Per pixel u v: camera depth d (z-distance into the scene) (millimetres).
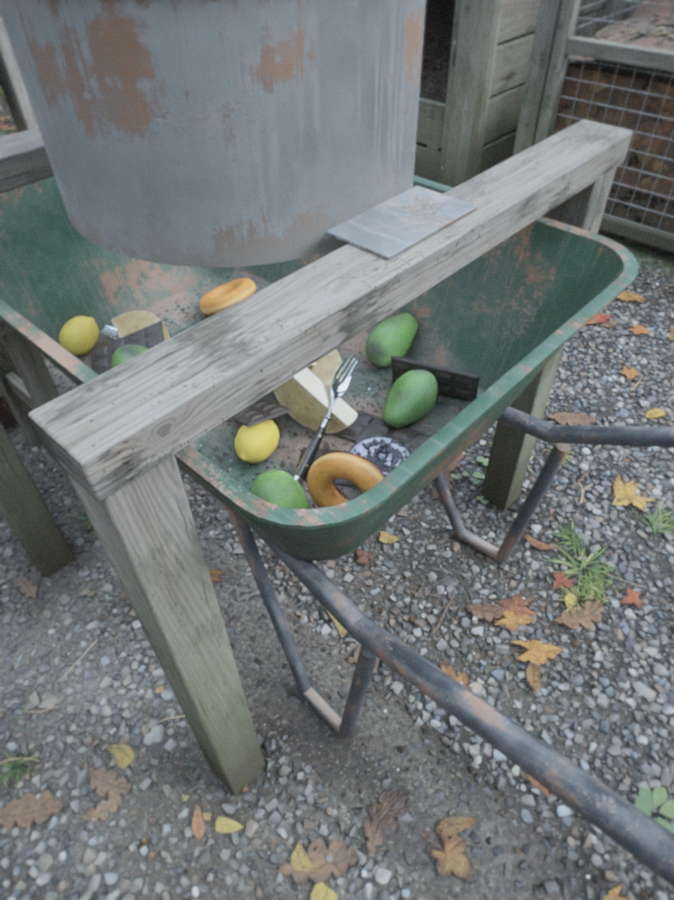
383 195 630
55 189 965
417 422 887
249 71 486
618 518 1221
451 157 2139
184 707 722
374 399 924
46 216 965
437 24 2511
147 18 457
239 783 865
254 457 806
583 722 938
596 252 776
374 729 938
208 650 618
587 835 834
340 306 499
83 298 1029
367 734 933
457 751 913
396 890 797
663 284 1837
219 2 451
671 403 1462
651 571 1130
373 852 821
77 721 959
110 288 1056
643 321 1702
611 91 1793
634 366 1565
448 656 1023
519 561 1150
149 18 457
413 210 612
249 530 850
